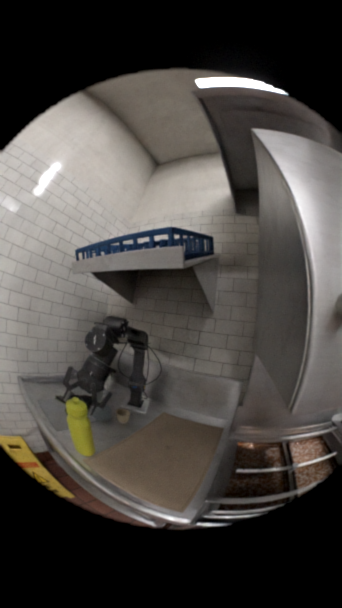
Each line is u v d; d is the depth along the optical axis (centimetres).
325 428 29.2
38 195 43.7
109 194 94.7
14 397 32.0
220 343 77.3
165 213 111.4
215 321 80.8
